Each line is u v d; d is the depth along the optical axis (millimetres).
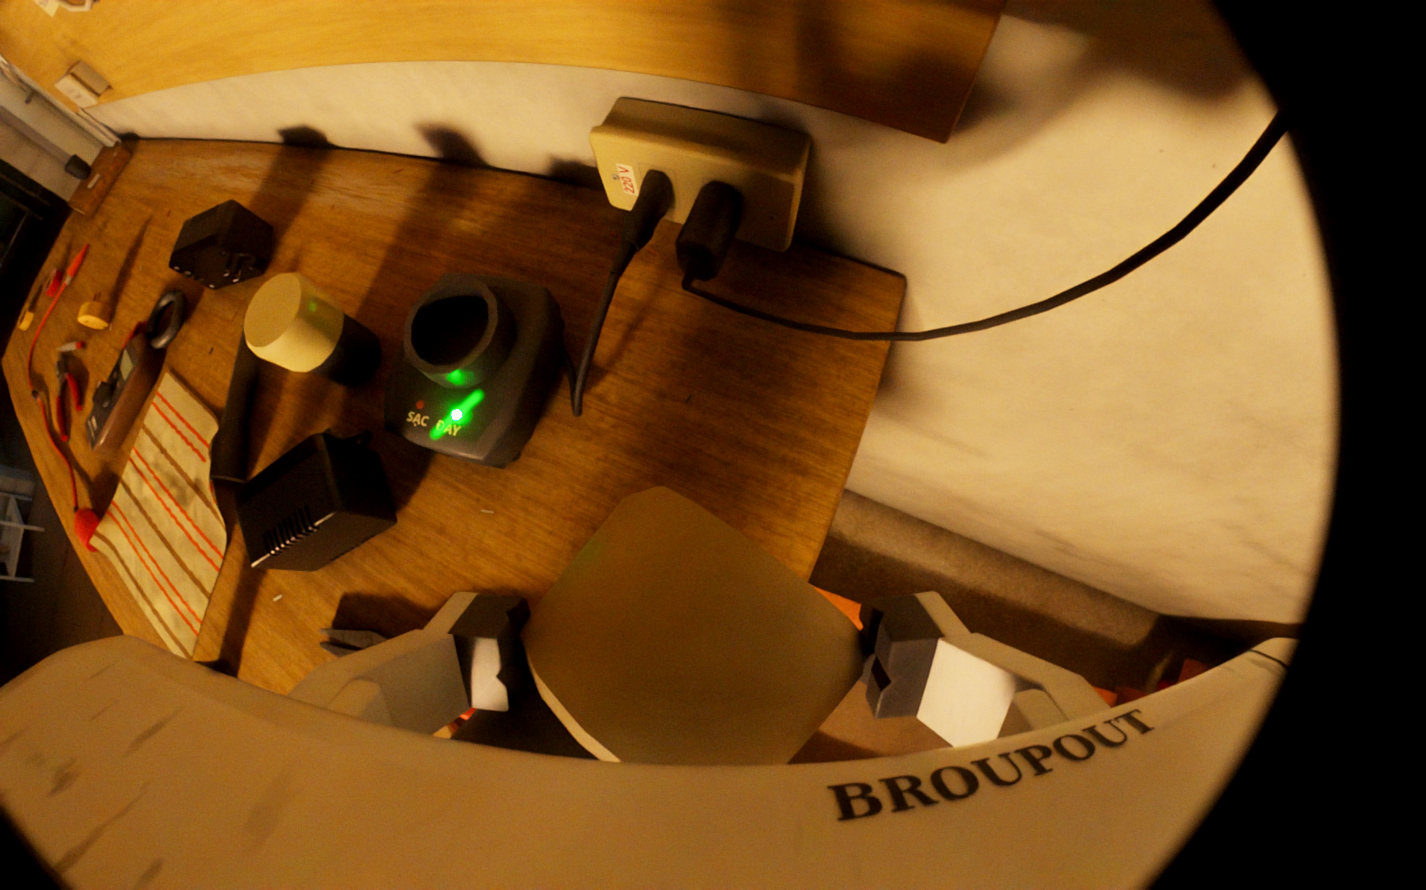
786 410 290
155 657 53
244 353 375
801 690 68
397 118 375
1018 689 52
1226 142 90
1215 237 125
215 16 261
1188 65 81
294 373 382
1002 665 55
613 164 274
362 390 360
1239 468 224
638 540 83
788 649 68
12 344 640
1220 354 170
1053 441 382
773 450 285
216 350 418
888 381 454
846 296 301
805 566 263
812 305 304
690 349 313
